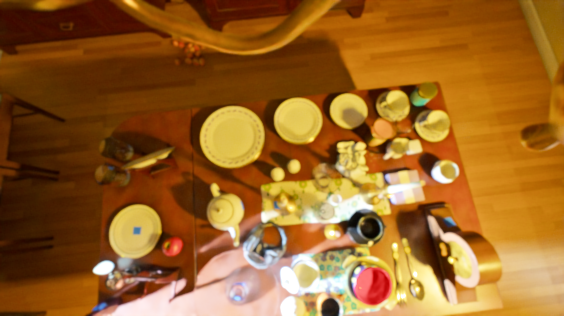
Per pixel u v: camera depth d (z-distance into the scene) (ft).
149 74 6.428
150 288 2.996
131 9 0.377
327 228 3.089
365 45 6.569
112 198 3.247
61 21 5.810
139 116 3.506
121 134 3.448
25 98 6.303
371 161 3.328
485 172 5.772
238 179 3.288
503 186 5.695
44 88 6.362
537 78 6.308
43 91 6.344
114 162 3.358
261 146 3.242
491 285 2.971
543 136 0.556
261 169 3.316
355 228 3.099
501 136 5.966
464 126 6.032
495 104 6.156
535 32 6.492
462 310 2.912
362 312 2.917
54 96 6.309
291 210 3.148
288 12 6.326
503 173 5.763
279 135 3.422
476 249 2.467
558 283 5.224
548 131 0.547
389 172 3.292
